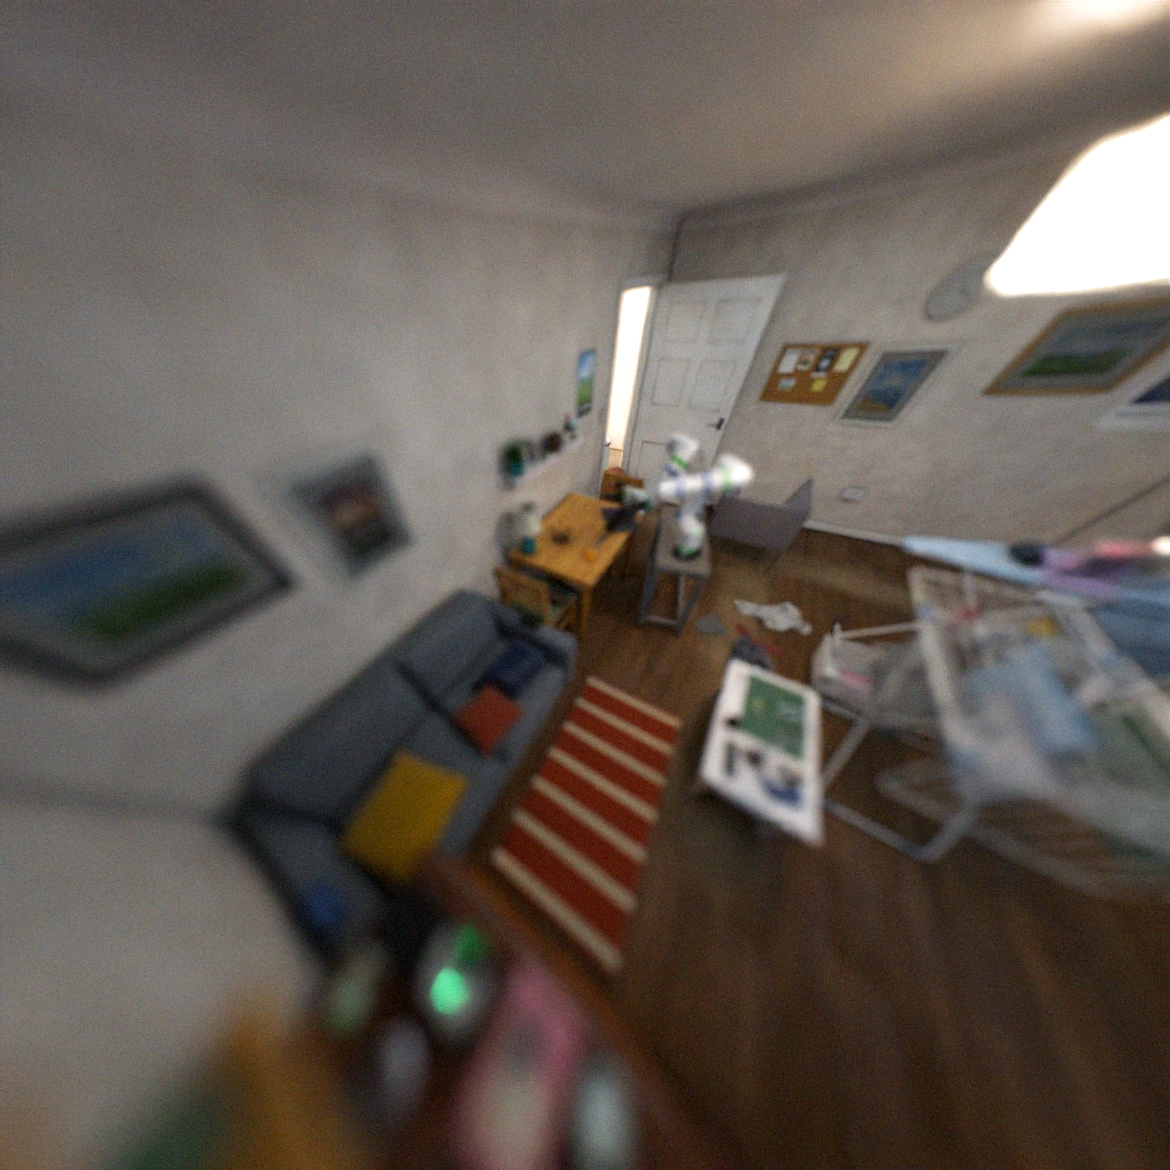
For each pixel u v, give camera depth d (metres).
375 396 1.207
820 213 2.456
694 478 1.825
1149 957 1.485
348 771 1.410
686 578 3.128
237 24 0.629
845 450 3.113
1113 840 1.151
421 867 0.976
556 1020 0.770
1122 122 1.959
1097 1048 1.334
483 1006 0.787
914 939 1.471
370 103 0.839
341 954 1.059
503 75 0.730
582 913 1.505
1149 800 1.127
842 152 1.595
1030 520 2.863
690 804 1.795
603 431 3.075
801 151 1.467
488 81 0.748
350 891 1.163
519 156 1.180
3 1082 0.533
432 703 1.821
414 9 0.571
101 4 0.626
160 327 0.789
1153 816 1.107
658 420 3.642
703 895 1.547
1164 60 1.410
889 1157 1.175
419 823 1.314
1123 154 0.840
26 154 0.648
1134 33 1.097
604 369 2.633
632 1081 0.735
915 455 2.921
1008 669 1.484
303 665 1.366
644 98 0.857
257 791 1.263
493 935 0.876
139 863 0.934
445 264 1.262
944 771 1.909
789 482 3.489
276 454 1.028
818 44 0.755
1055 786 1.088
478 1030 0.781
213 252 0.816
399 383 1.264
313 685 1.442
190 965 0.800
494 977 0.813
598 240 1.985
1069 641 2.513
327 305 1.010
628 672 2.396
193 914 0.910
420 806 1.351
